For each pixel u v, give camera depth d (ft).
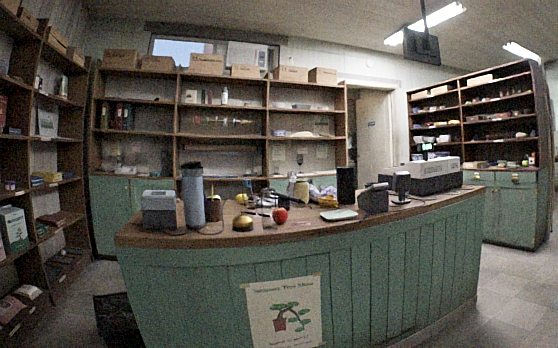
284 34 10.277
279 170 9.224
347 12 8.659
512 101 8.548
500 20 8.816
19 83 2.252
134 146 6.774
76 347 1.348
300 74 9.317
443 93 10.707
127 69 6.261
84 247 4.345
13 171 2.157
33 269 1.873
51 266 2.692
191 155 7.760
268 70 10.063
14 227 1.632
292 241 2.780
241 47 9.137
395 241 3.520
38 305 1.424
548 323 2.858
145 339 1.590
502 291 4.580
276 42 10.047
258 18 8.721
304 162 9.747
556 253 5.537
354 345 2.868
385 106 13.155
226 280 2.330
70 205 4.413
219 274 2.310
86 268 3.922
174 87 7.789
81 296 2.752
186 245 2.184
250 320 2.321
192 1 7.037
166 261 2.025
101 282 3.677
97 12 6.216
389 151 12.628
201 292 2.149
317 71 9.602
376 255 3.327
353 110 17.055
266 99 8.545
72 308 2.210
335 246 3.025
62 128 4.678
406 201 4.060
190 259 2.168
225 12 8.028
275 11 8.325
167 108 7.571
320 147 10.167
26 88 2.522
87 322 2.121
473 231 4.459
